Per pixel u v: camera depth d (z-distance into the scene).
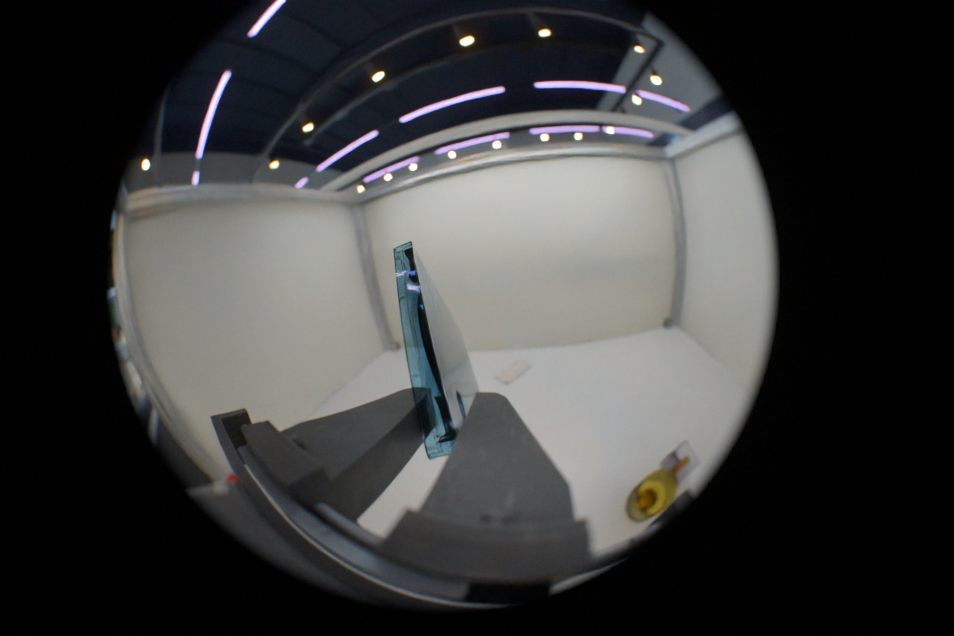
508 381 0.538
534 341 0.687
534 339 0.686
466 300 0.745
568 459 0.226
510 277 0.672
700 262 0.267
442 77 5.058
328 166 9.401
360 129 7.627
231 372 0.255
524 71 4.500
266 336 0.389
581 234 0.555
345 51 2.677
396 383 0.630
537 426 0.347
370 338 0.824
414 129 8.911
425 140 0.449
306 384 0.477
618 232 0.499
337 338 0.650
